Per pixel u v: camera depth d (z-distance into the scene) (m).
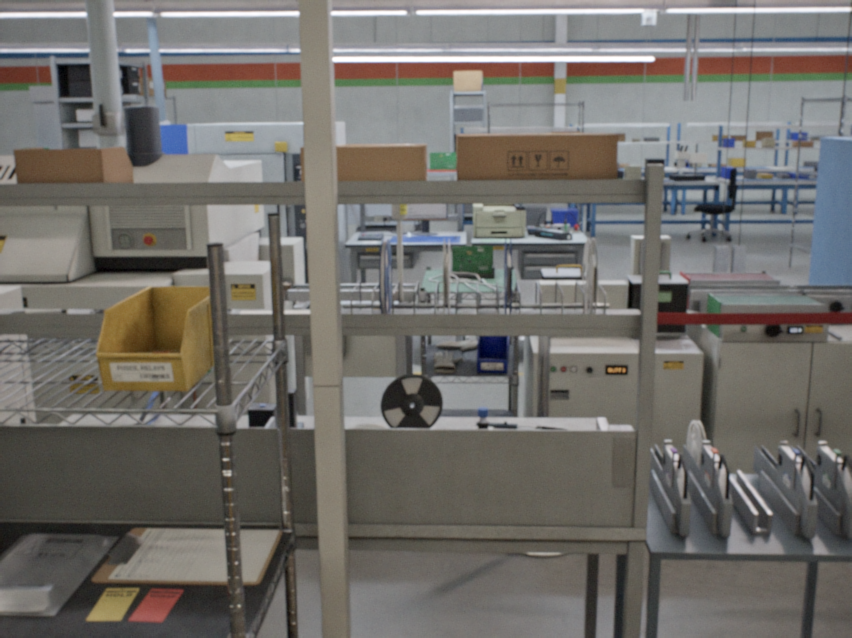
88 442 2.059
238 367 4.147
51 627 1.582
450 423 2.724
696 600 3.480
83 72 9.345
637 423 1.982
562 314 1.963
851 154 4.668
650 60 18.249
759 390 4.097
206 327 1.633
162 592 1.692
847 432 4.118
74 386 4.016
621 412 4.203
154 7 8.963
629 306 4.570
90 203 1.964
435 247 6.448
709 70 18.232
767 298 4.224
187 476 2.064
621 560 2.742
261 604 1.654
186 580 1.729
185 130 6.968
